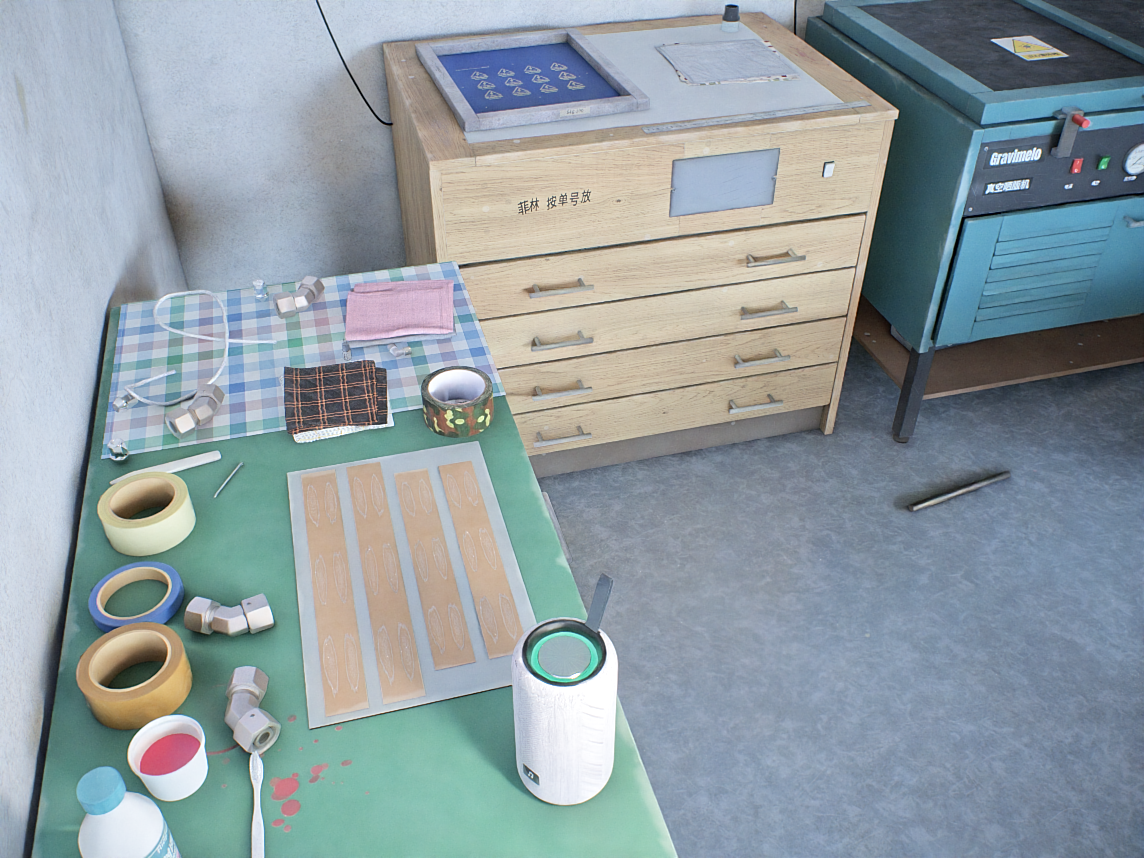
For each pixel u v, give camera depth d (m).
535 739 0.938
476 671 1.130
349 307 1.697
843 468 2.633
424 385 1.460
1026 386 2.911
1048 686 2.099
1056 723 2.029
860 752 1.978
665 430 2.579
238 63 2.509
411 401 1.517
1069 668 2.135
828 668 2.135
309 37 2.516
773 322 2.462
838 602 2.277
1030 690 2.091
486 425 1.466
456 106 2.145
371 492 1.358
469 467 1.398
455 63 2.421
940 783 1.925
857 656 2.159
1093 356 2.825
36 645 1.109
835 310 2.490
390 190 2.806
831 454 2.677
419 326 1.653
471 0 2.564
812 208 2.298
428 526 1.308
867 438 2.729
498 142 2.061
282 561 1.263
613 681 0.918
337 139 2.684
